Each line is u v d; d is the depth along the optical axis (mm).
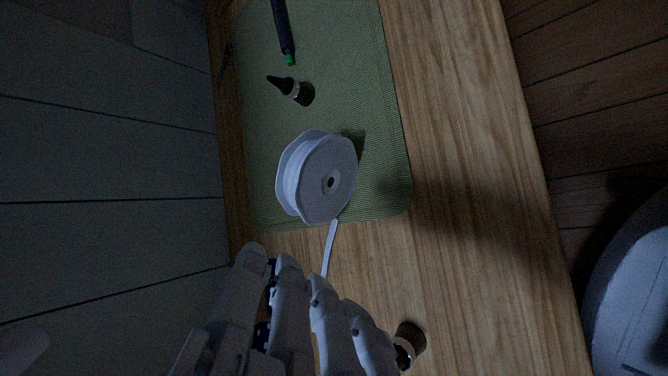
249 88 376
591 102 664
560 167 705
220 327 62
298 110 309
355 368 74
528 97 748
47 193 269
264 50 352
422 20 215
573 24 684
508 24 777
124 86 346
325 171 210
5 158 251
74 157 292
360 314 112
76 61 310
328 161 209
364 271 254
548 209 164
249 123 377
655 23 593
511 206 177
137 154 343
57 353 254
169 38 410
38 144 271
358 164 254
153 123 371
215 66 450
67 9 324
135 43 367
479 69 188
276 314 82
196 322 362
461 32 196
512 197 176
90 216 294
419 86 217
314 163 197
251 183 375
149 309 321
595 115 659
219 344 57
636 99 614
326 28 279
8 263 240
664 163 587
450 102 201
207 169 420
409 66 223
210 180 420
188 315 356
